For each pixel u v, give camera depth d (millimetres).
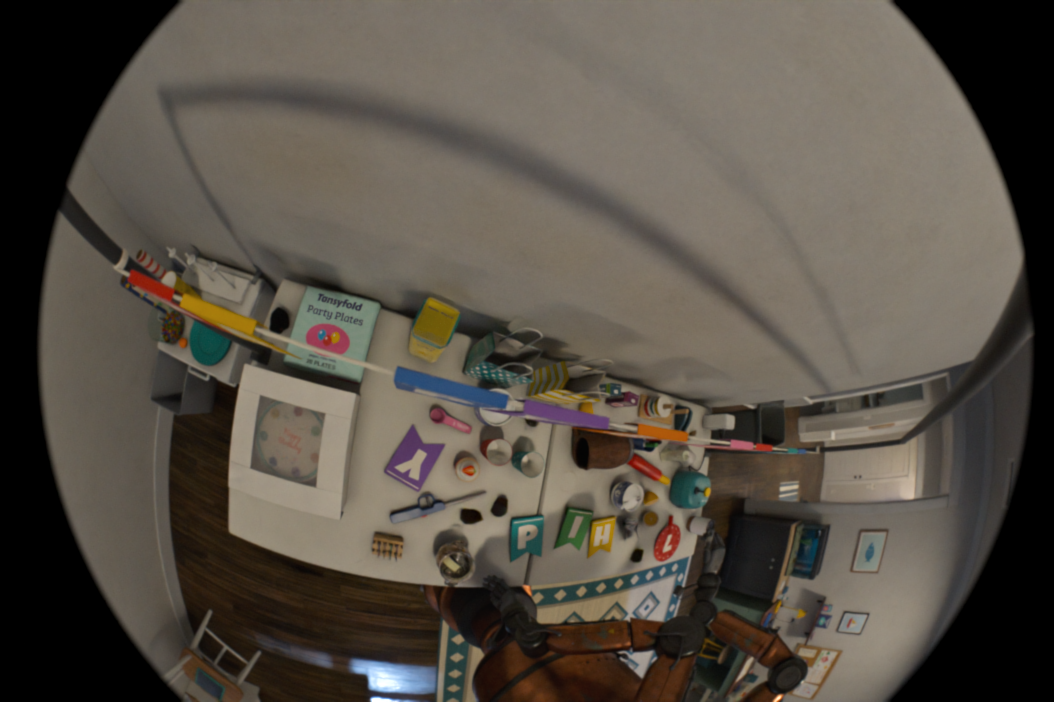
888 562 789
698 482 1025
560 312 657
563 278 519
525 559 771
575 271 491
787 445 3411
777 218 266
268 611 719
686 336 650
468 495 749
